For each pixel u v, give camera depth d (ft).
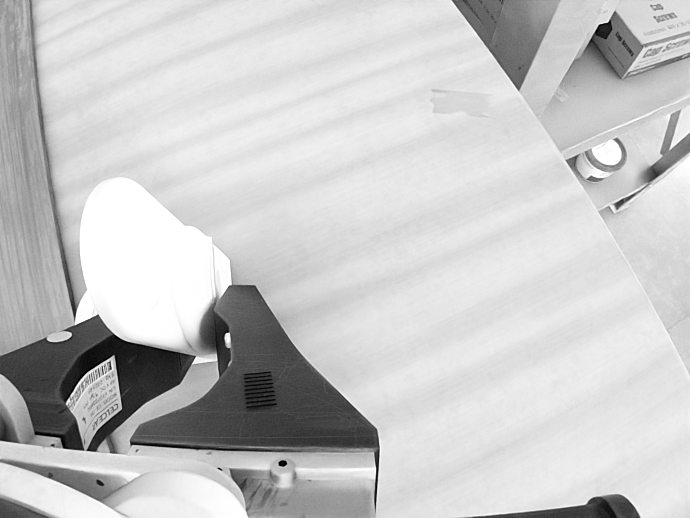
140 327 0.303
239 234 0.550
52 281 0.530
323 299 0.521
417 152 0.576
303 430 0.243
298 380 0.294
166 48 0.650
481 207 0.549
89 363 0.320
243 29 0.654
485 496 0.448
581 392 0.476
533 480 0.450
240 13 0.665
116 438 0.479
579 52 1.515
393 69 0.618
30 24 0.679
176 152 0.591
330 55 0.630
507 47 0.856
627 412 0.466
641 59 1.425
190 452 0.223
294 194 0.564
